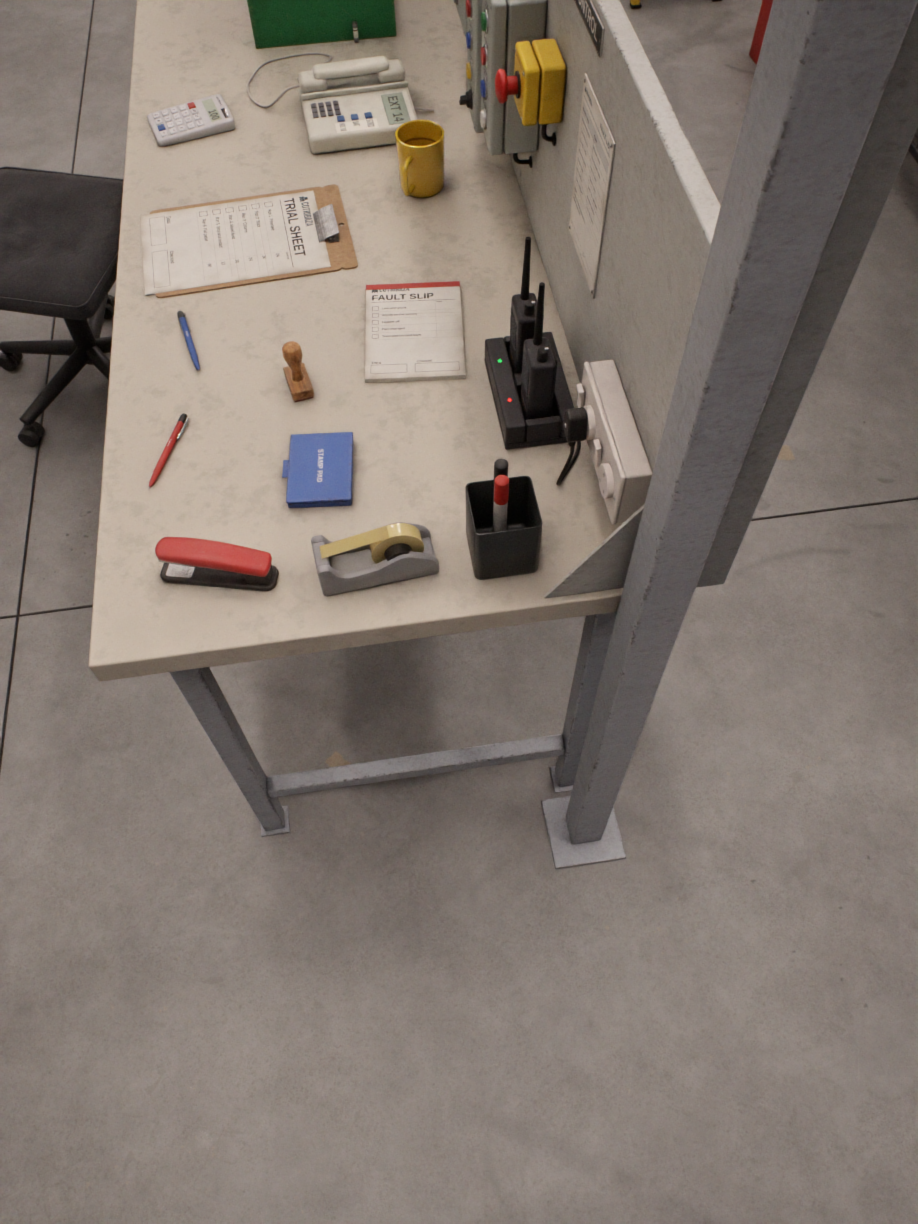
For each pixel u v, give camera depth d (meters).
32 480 2.295
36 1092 1.572
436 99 1.740
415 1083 1.574
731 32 3.400
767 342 0.715
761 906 1.725
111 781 1.870
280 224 1.539
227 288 1.459
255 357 1.376
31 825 1.822
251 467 1.261
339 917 1.722
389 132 1.638
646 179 0.928
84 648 2.036
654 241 0.929
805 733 1.910
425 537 1.168
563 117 1.224
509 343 1.327
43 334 2.577
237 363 1.369
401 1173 1.504
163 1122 1.546
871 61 0.535
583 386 1.153
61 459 2.330
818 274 0.672
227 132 1.690
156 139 1.663
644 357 1.014
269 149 1.660
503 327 1.404
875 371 2.464
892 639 2.027
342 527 1.205
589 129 1.100
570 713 1.589
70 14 3.528
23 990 1.659
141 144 1.673
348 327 1.408
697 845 1.788
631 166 0.970
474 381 1.344
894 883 1.745
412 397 1.328
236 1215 1.476
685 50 3.337
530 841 1.795
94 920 1.724
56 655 2.027
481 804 1.836
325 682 1.985
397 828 1.812
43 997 1.653
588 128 1.103
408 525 1.123
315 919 1.720
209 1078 1.581
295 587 1.156
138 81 1.786
